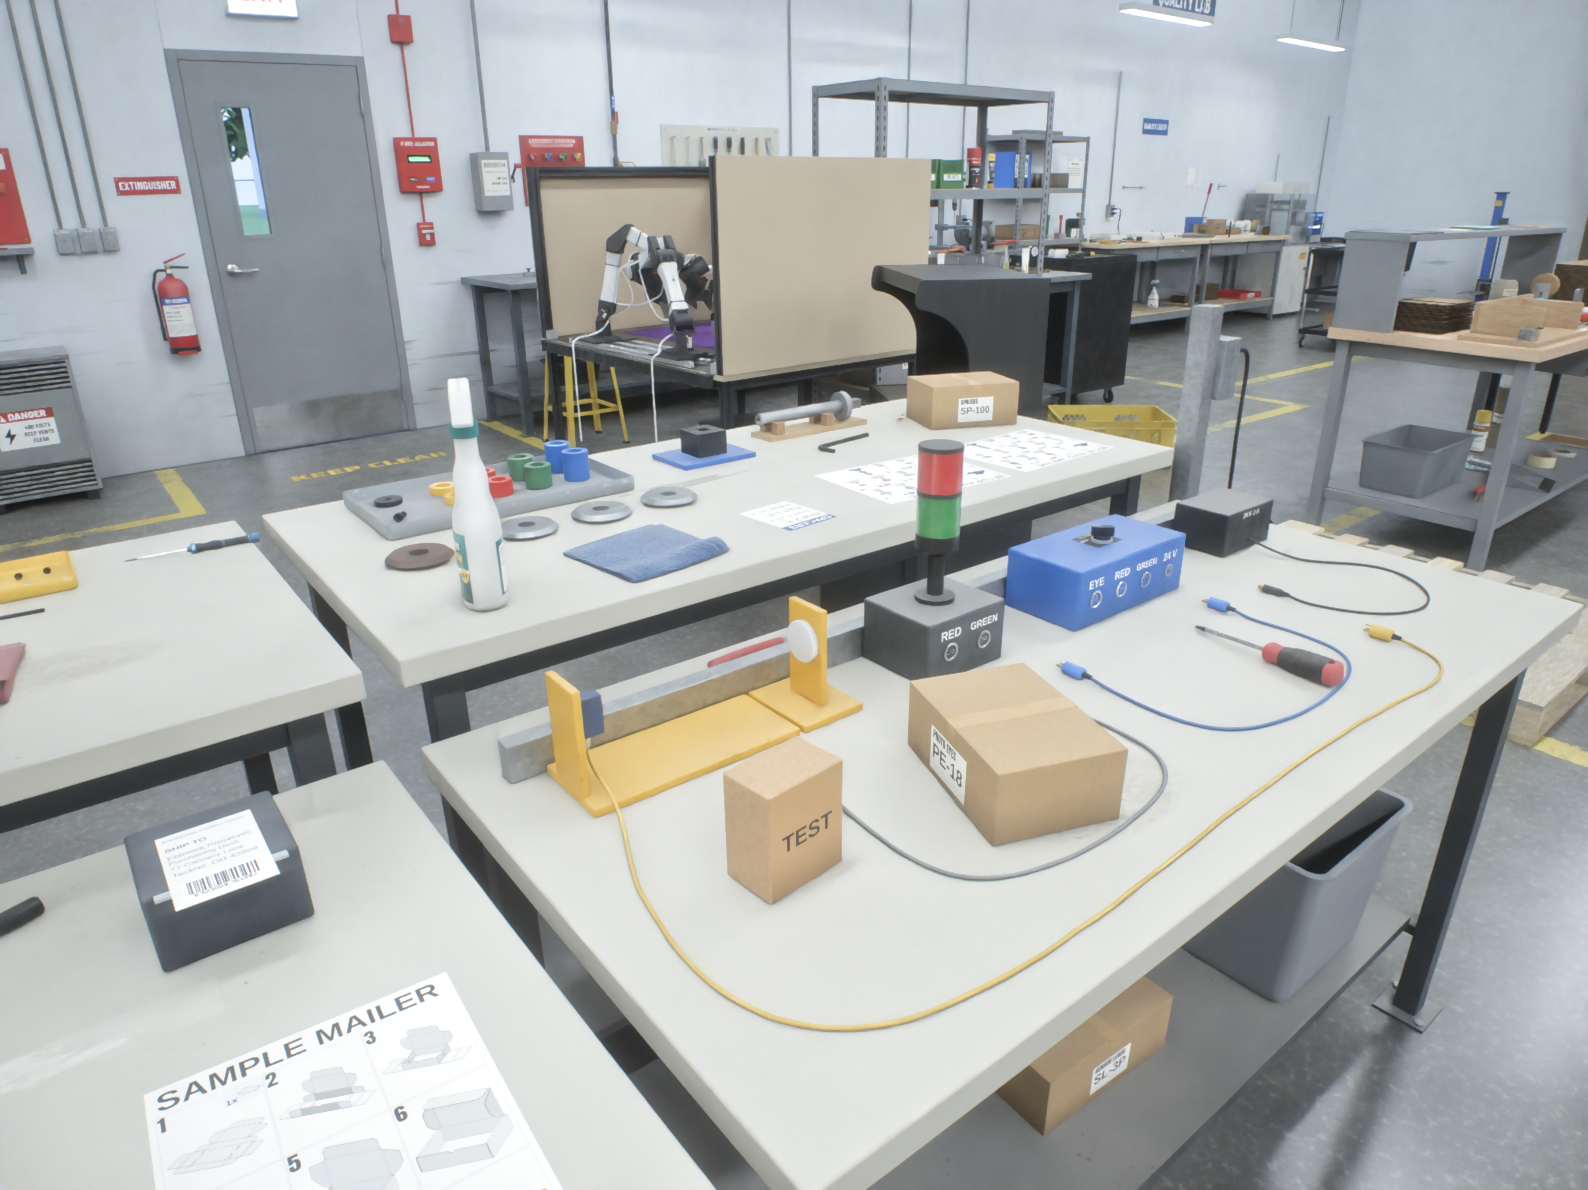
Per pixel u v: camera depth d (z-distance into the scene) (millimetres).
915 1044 724
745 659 1221
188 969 797
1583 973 1842
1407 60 11355
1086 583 1373
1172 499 2004
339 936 834
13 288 4822
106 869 917
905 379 4617
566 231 4291
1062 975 786
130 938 830
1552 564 3867
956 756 992
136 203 5035
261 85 5212
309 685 1047
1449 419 6303
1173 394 7078
